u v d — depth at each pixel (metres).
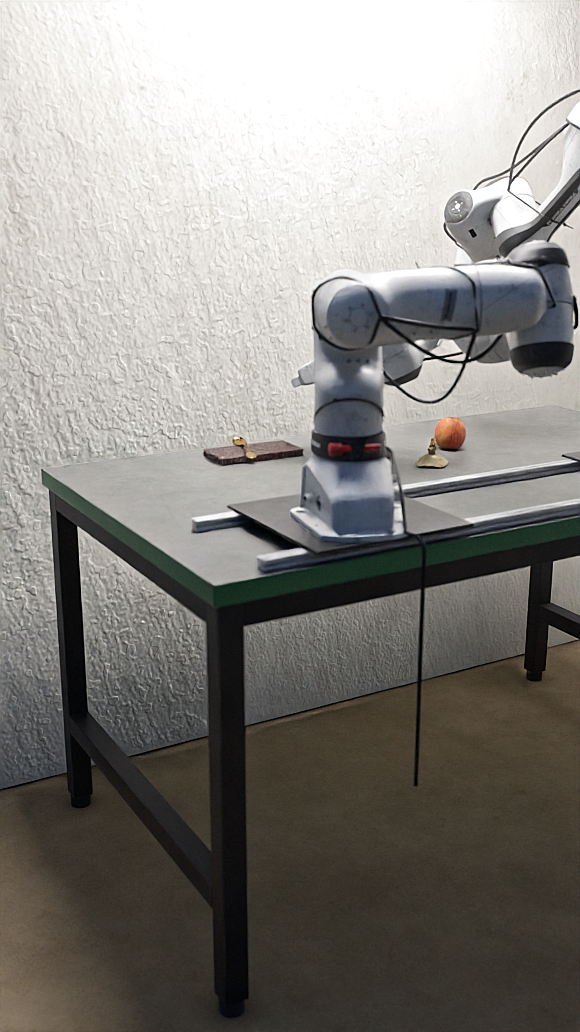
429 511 1.821
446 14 2.541
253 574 1.602
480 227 2.249
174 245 2.354
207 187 2.358
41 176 2.181
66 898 2.097
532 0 2.648
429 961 1.924
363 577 1.687
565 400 3.023
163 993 1.848
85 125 2.199
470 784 2.497
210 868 1.803
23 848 2.256
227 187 2.381
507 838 2.289
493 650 3.125
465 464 2.245
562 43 2.723
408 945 1.965
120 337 2.345
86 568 2.439
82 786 2.391
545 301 1.700
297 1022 1.783
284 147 2.423
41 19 2.108
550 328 1.751
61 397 2.313
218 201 2.378
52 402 2.306
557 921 2.029
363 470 1.704
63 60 2.147
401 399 2.749
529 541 1.842
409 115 2.559
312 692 2.840
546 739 2.702
